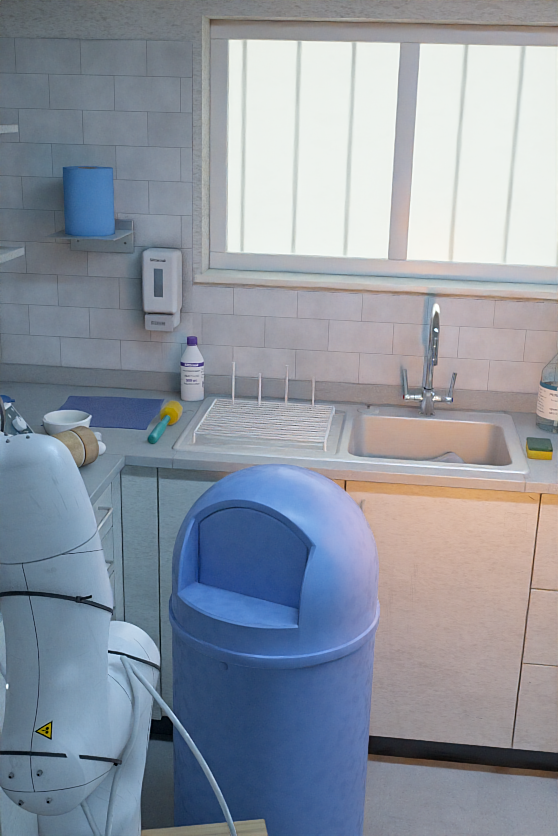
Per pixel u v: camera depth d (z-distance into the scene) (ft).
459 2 8.909
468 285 9.764
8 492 2.975
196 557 6.897
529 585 8.430
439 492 8.270
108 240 9.174
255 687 6.530
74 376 10.400
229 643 6.488
